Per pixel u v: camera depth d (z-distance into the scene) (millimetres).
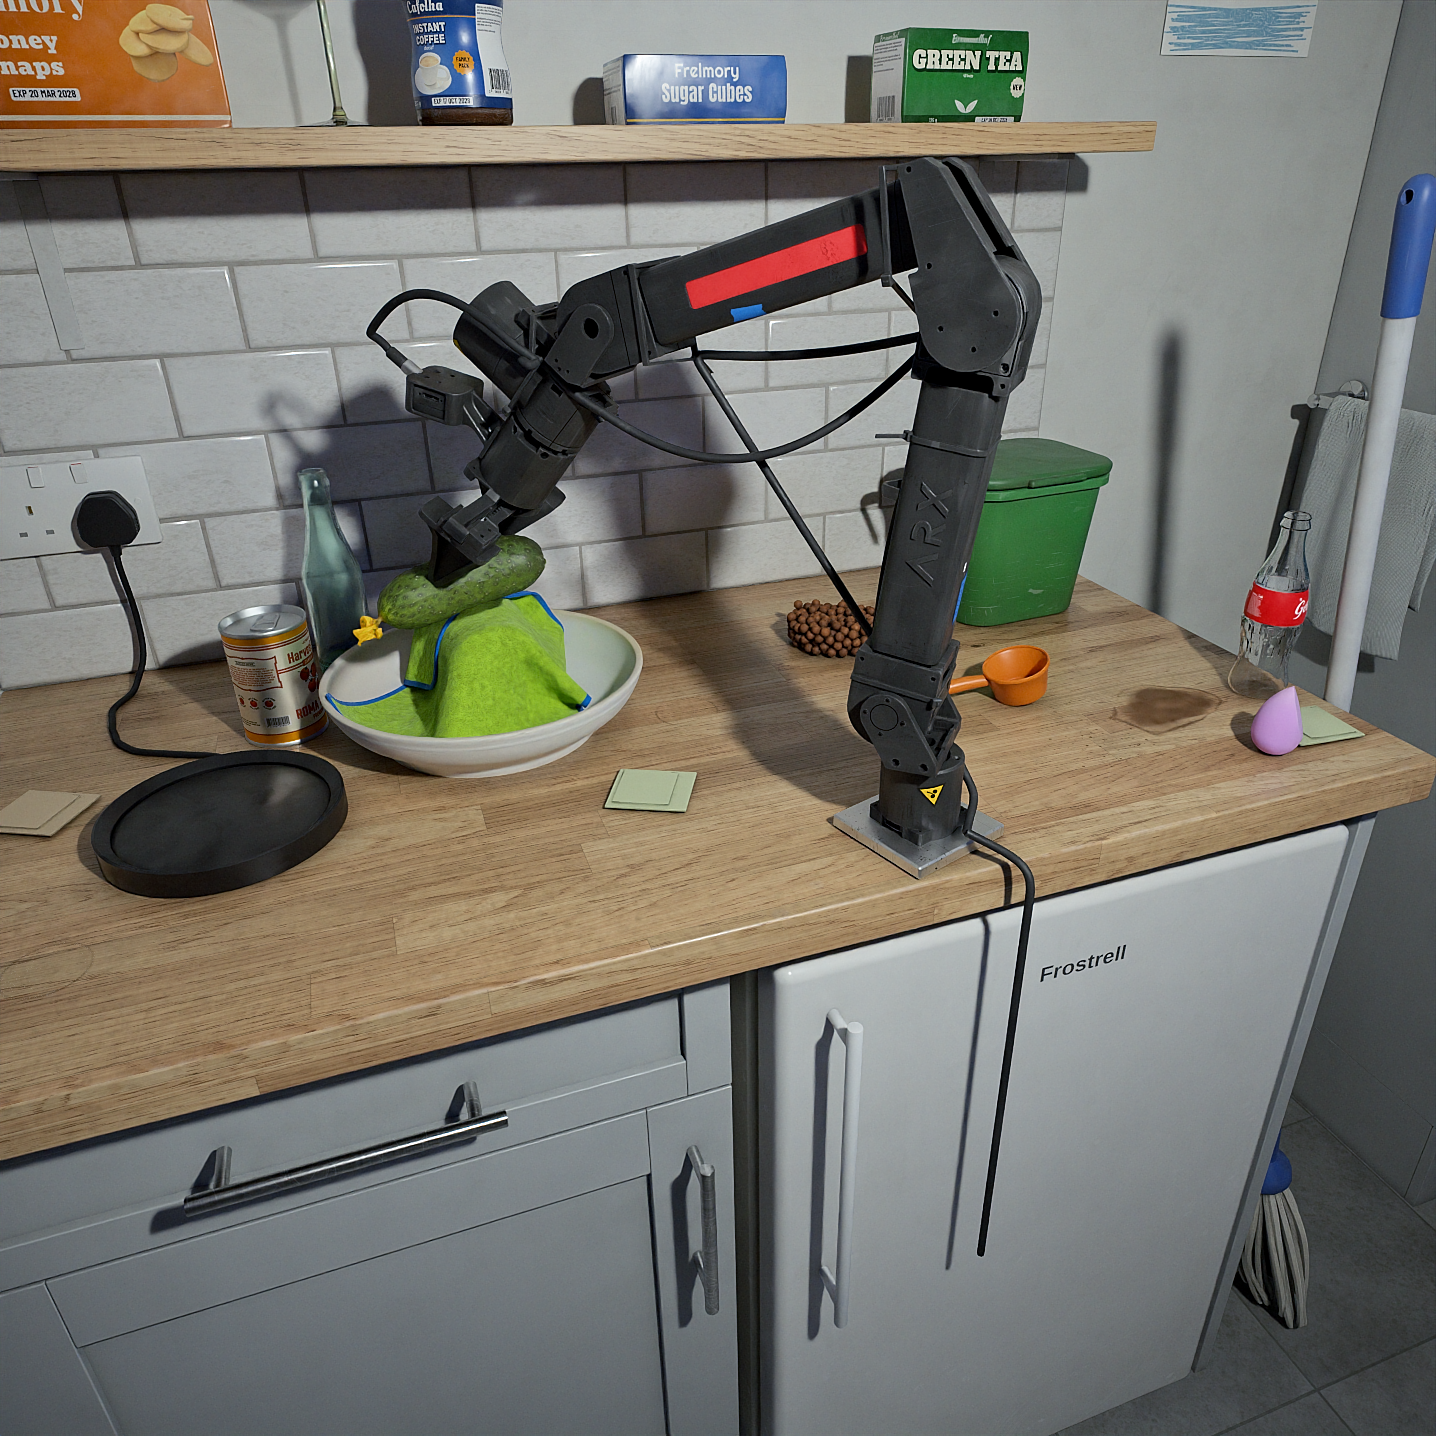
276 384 1036
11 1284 690
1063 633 1155
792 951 742
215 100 837
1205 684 1037
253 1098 691
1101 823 823
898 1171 924
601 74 1022
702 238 1111
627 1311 925
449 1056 741
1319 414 1475
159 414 1013
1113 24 1167
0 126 792
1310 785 867
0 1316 697
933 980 834
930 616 709
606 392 787
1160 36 1190
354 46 948
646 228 1088
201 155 796
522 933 716
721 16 1035
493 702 912
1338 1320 1402
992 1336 1097
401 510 1126
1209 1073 1023
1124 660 1090
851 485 1292
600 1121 809
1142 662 1085
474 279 1055
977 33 994
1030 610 1183
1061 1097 958
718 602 1256
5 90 785
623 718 995
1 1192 667
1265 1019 1016
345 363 1048
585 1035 774
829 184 1131
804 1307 963
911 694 732
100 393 990
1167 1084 1007
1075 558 1172
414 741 837
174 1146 696
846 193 1141
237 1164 719
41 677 1077
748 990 863
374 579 1148
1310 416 1489
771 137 926
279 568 1110
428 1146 701
